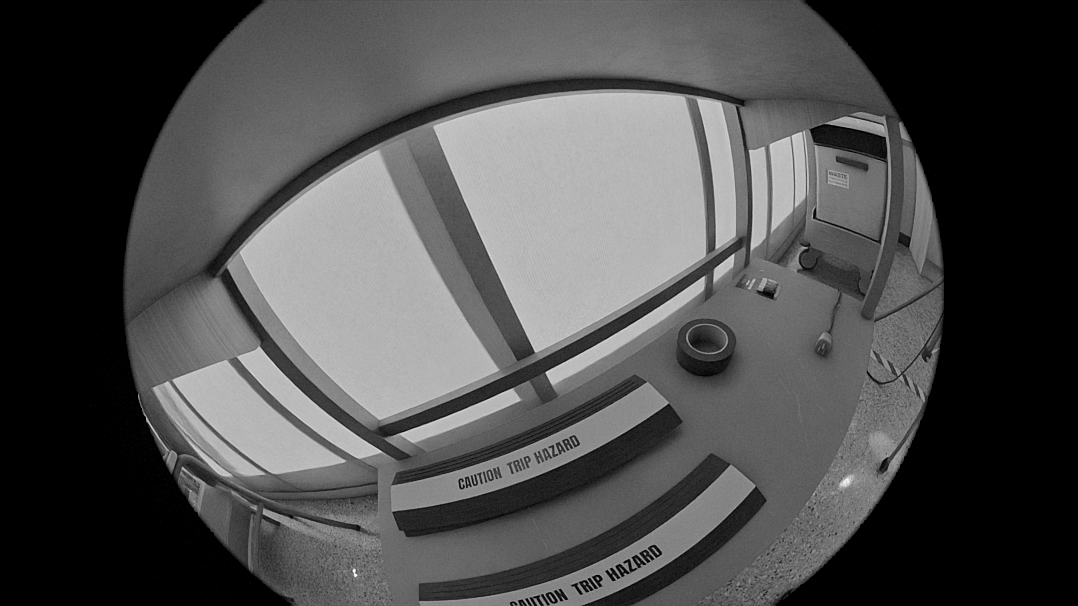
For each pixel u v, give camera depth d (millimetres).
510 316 400
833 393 157
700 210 473
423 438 457
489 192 310
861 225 262
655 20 66
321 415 337
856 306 216
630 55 132
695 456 234
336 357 315
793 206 791
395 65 77
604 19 72
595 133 321
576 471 262
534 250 370
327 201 229
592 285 439
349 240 263
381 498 274
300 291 255
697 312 476
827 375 189
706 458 220
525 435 342
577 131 311
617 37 97
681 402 320
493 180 304
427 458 357
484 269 351
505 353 431
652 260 473
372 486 474
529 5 55
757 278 475
